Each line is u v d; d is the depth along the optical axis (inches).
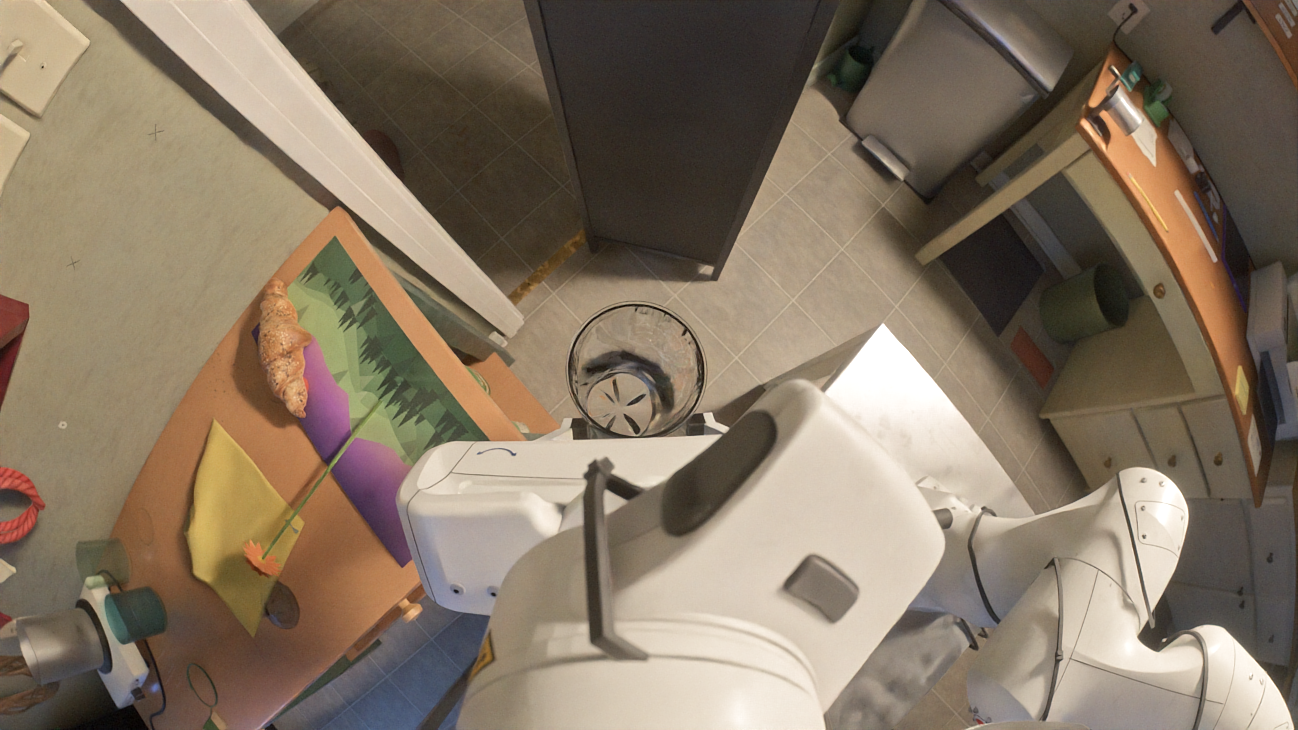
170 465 17.37
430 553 6.27
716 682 2.85
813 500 3.52
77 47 4.61
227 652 15.81
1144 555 7.50
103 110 6.91
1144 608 6.93
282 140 13.80
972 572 13.57
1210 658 4.11
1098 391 37.87
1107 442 36.54
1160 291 21.66
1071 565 9.21
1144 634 40.01
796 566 3.56
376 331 18.07
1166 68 19.42
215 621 16.08
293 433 17.56
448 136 53.75
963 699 41.44
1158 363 29.79
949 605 14.77
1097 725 6.04
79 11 3.94
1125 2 18.86
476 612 6.61
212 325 17.44
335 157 16.78
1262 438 16.71
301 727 41.99
